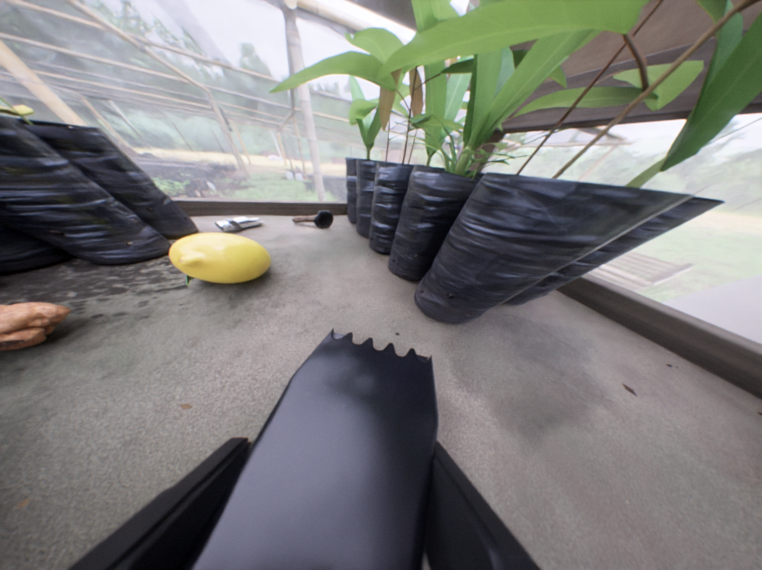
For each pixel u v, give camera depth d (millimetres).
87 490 64
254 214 333
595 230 57
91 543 56
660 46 194
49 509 60
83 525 58
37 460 68
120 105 17314
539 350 138
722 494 78
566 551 64
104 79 3689
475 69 84
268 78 2344
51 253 157
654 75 108
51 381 90
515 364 126
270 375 102
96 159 154
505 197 64
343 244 260
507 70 90
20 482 64
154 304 137
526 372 122
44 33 1985
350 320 141
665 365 134
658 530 69
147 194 188
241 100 3737
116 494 64
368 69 101
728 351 126
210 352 110
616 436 94
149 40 1871
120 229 154
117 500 63
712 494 78
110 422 80
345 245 258
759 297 715
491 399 105
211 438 79
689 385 122
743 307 740
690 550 66
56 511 60
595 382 119
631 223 56
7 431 74
